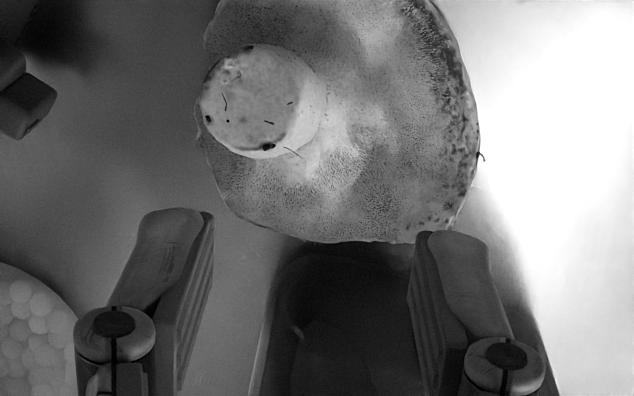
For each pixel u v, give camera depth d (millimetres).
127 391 109
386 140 237
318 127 206
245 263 278
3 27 222
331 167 232
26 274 285
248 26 238
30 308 264
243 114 193
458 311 132
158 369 128
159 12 246
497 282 276
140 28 249
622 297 275
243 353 292
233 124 193
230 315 286
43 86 234
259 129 192
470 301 134
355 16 232
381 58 235
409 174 239
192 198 270
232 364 294
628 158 256
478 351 122
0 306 257
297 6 232
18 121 217
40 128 263
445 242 150
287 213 245
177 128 261
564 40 243
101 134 263
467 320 130
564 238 268
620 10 238
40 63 254
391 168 242
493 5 240
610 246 268
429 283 142
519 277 274
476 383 119
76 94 258
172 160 265
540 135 255
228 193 243
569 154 257
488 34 244
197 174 266
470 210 266
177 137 262
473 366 119
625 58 244
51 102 233
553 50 244
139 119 260
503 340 125
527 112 252
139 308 126
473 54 246
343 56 227
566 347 284
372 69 233
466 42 245
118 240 277
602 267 271
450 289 137
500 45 245
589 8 239
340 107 220
